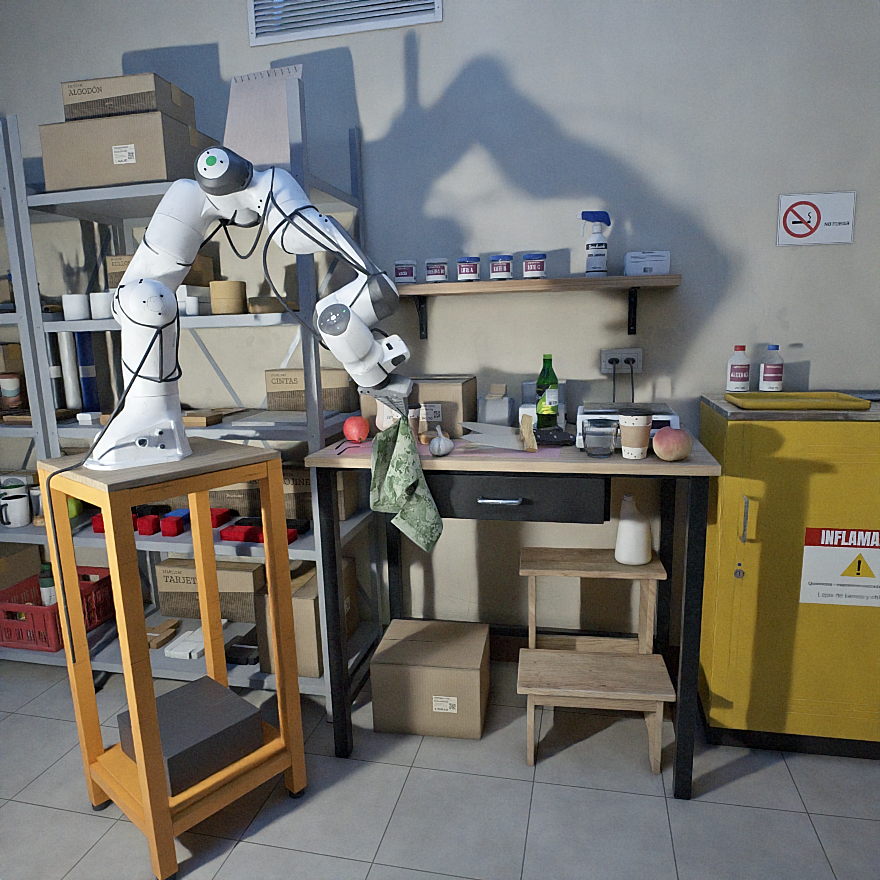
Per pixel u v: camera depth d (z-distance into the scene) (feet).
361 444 5.809
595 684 5.481
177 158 6.070
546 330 6.676
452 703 6.035
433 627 6.755
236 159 4.360
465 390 6.027
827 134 5.808
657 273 5.895
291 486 7.030
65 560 4.849
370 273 4.312
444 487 5.151
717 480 5.572
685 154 6.090
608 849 4.745
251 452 4.841
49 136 6.043
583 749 5.890
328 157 6.818
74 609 4.933
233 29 6.775
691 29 5.881
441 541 7.367
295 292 7.179
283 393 7.088
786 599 5.383
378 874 4.580
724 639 5.559
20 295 6.233
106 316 6.295
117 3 6.990
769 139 5.916
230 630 7.584
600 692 5.377
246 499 7.183
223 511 6.991
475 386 6.557
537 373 6.779
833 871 4.473
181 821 4.546
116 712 6.636
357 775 5.623
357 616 7.542
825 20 5.642
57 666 7.589
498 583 7.315
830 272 6.015
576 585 7.123
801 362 6.215
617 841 4.817
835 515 5.176
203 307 6.952
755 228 6.082
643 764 5.661
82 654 5.011
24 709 6.712
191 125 6.587
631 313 6.445
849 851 4.638
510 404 6.471
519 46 6.220
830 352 6.143
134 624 4.143
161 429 4.574
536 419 6.125
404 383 4.602
